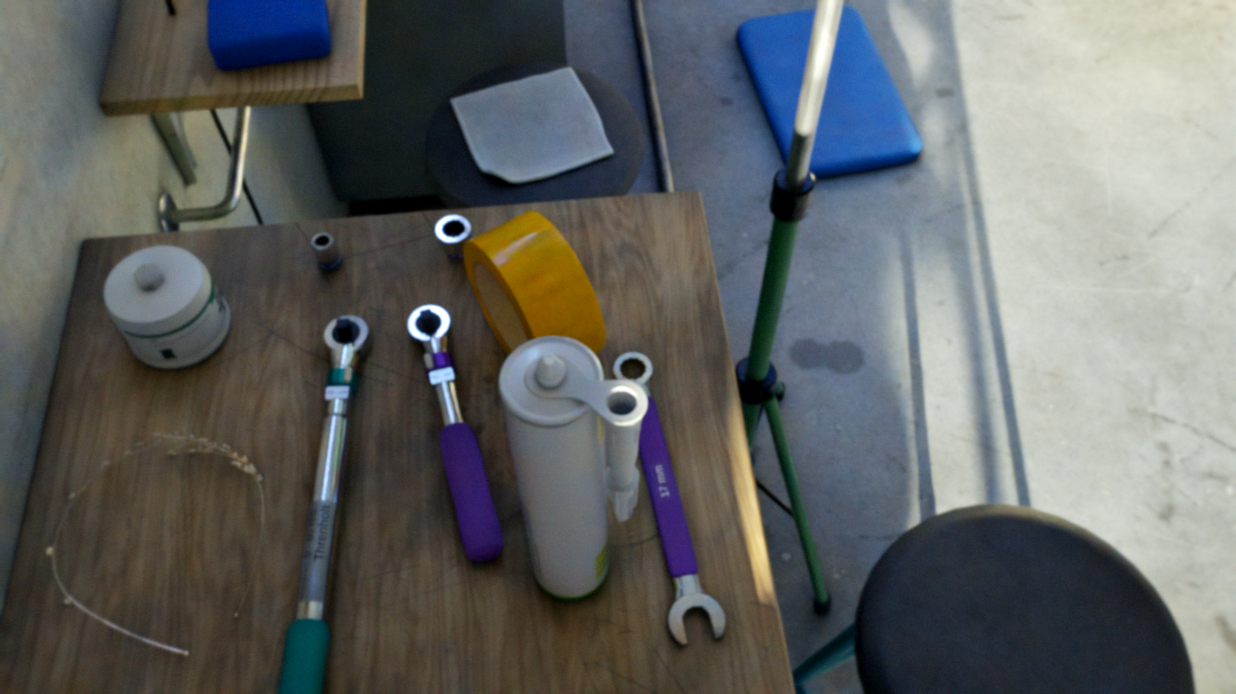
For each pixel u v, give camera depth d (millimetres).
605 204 872
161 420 768
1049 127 2120
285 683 641
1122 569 1078
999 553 1088
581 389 502
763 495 1697
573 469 538
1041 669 1024
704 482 736
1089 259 1942
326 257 821
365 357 795
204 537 718
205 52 945
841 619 1587
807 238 1976
